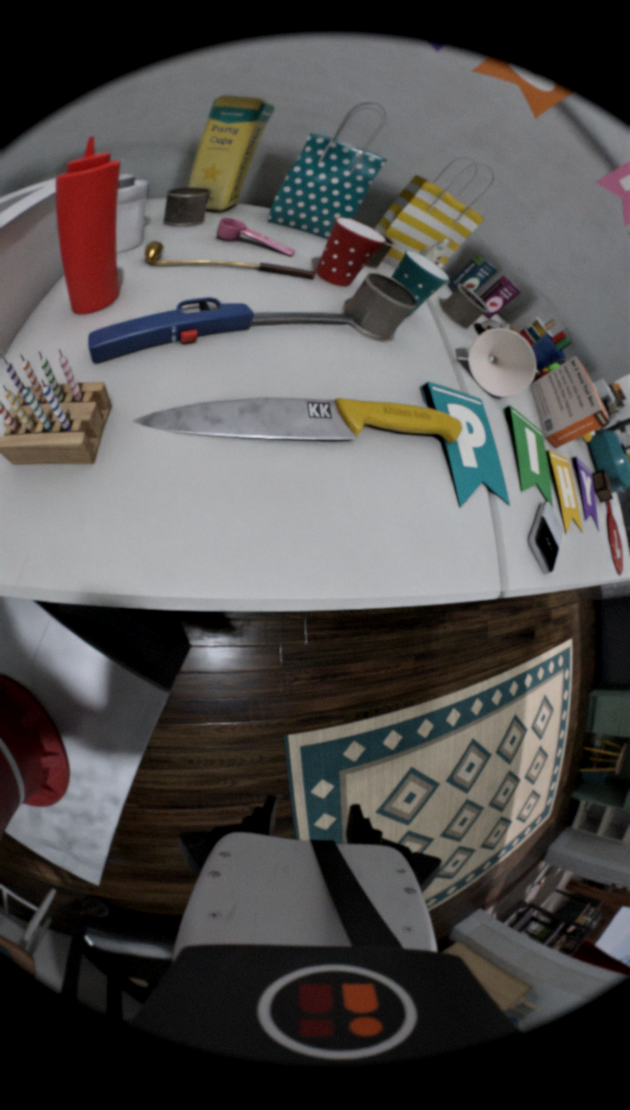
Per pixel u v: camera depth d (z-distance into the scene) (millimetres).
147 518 170
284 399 217
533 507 360
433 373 326
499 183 195
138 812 577
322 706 917
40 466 138
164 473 179
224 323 204
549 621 1582
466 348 394
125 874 445
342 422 234
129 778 254
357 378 267
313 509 219
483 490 311
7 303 86
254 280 246
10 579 119
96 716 260
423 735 1044
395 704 1026
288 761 825
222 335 216
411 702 1055
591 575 436
